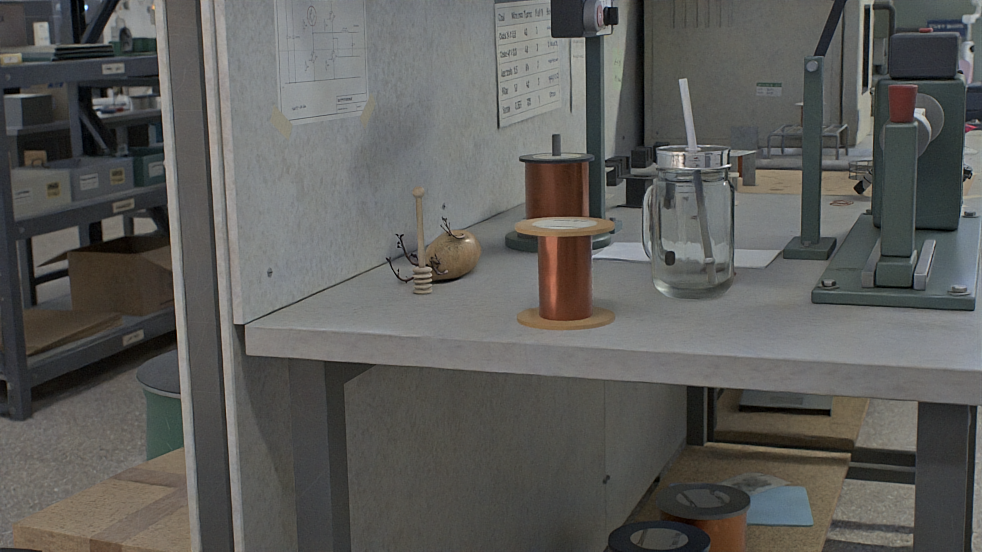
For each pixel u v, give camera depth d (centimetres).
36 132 537.2
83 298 498.1
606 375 120.4
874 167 168.0
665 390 313.6
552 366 121.9
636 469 290.3
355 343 128.0
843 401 349.4
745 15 260.5
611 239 174.5
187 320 133.2
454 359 125.0
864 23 260.2
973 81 472.9
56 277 552.4
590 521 257.5
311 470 135.7
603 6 172.2
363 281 151.3
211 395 133.8
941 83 163.2
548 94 217.4
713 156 134.5
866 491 343.1
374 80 157.0
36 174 450.5
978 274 147.2
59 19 912.2
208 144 129.0
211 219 130.3
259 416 137.8
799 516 271.4
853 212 191.8
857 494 341.1
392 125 162.3
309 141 142.8
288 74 137.7
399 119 164.1
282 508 143.2
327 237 147.6
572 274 127.6
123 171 475.2
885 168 134.6
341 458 137.3
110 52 468.6
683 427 334.3
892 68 164.2
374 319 132.6
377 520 166.0
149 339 482.6
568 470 242.3
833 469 299.1
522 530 219.1
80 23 531.9
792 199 205.6
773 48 259.9
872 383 112.9
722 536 231.6
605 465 266.1
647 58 268.2
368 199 156.9
